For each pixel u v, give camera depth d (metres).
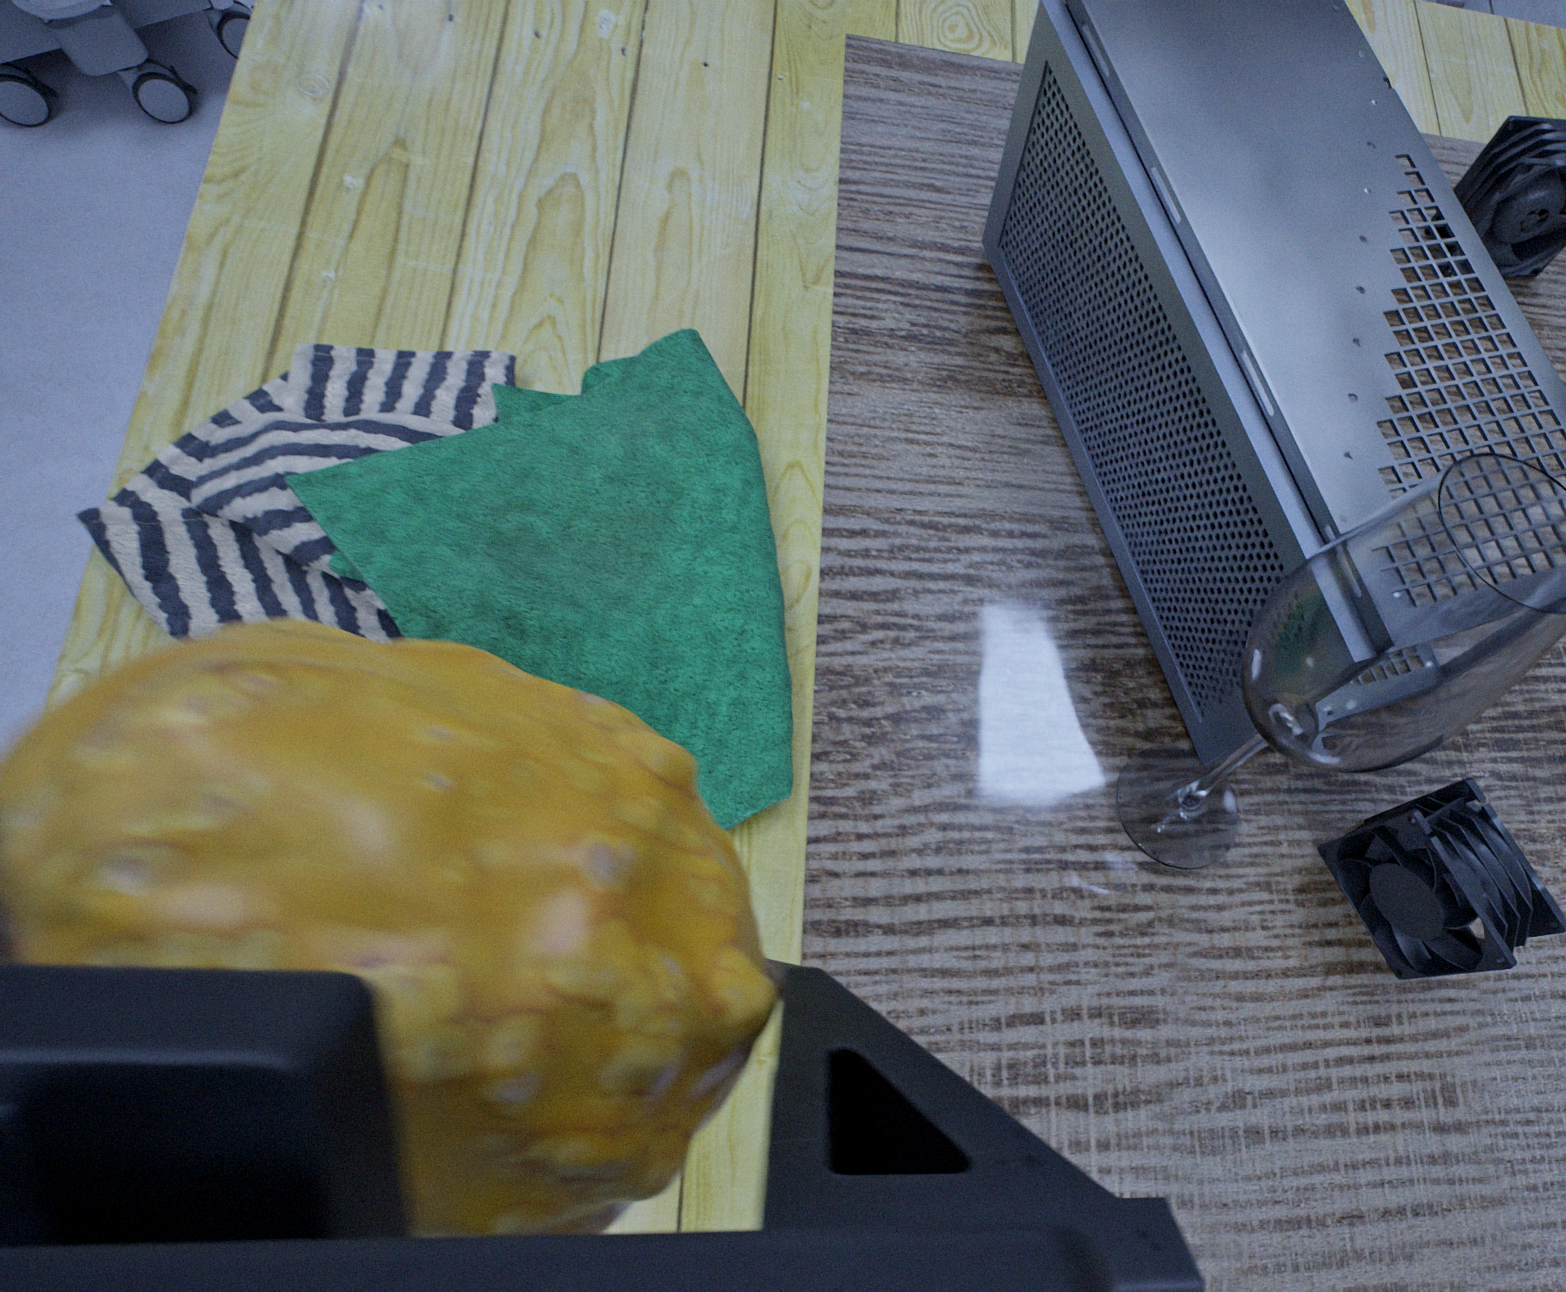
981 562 0.484
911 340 0.516
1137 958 0.438
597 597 0.408
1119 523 0.479
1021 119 0.456
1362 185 0.418
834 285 0.518
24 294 1.313
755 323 0.503
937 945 0.424
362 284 0.471
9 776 0.064
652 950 0.080
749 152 0.535
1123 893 0.446
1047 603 0.484
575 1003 0.073
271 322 0.457
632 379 0.447
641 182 0.517
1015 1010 0.421
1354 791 0.482
